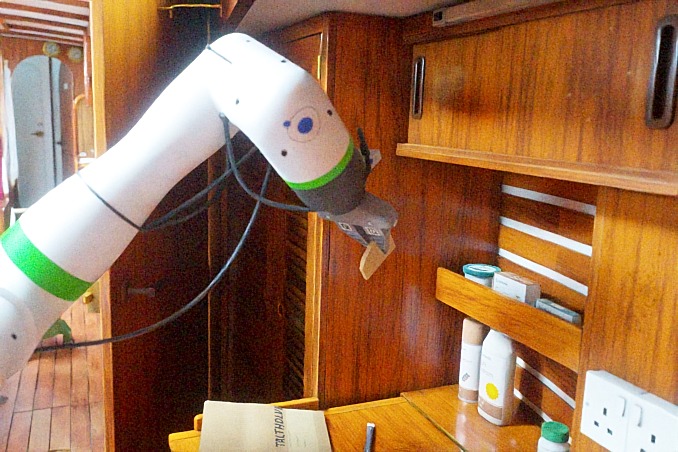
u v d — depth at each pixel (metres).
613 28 0.681
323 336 1.147
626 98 0.668
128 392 1.130
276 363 1.396
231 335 1.833
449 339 1.260
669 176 0.618
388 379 1.219
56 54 6.122
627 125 0.668
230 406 1.076
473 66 0.945
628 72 0.664
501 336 1.097
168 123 0.782
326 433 1.051
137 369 1.181
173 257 1.434
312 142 0.727
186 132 0.785
